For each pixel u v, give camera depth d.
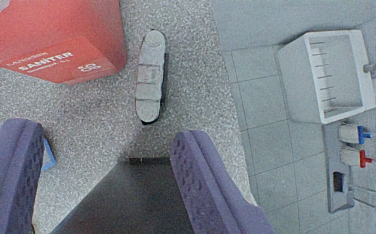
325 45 1.272
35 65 0.199
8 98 0.329
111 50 0.256
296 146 1.362
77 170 0.347
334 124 1.360
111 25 0.239
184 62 0.366
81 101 0.347
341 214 1.431
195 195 0.062
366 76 1.074
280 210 1.359
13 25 0.126
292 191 1.366
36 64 0.198
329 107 1.358
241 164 0.381
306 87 1.104
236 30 0.915
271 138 1.338
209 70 0.371
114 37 0.252
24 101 0.333
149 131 0.361
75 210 0.160
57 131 0.342
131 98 0.357
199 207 0.060
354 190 1.374
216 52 0.372
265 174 1.338
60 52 0.189
